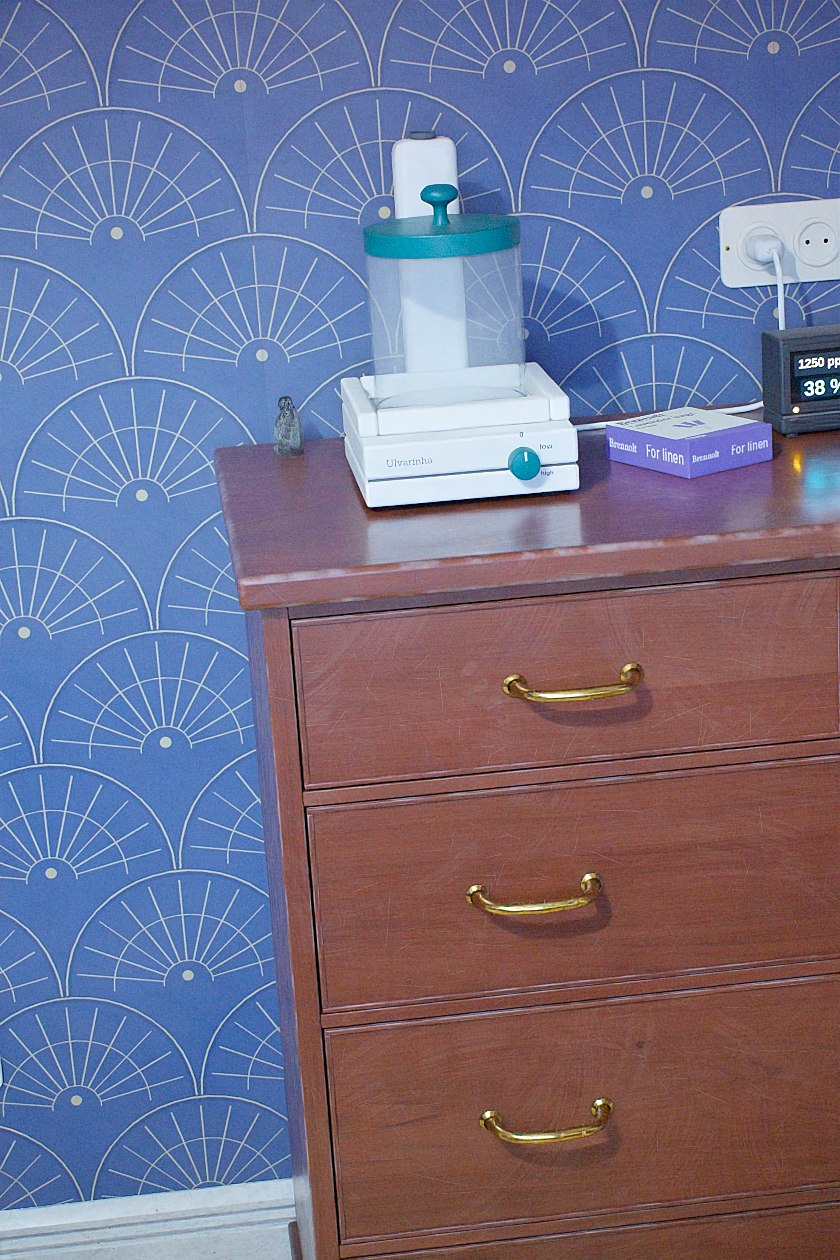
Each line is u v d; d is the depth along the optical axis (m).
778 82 2.503
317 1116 2.195
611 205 2.518
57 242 2.463
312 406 2.539
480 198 2.500
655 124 2.500
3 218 2.451
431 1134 2.215
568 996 2.192
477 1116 2.216
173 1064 2.722
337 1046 2.181
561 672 2.110
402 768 2.117
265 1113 2.752
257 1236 2.774
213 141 2.454
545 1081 2.214
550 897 2.166
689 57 2.486
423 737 2.111
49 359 2.494
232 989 2.706
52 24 2.405
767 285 2.560
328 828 2.124
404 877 2.144
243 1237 2.772
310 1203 2.223
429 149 2.332
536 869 2.157
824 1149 2.267
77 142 2.439
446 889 2.152
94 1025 2.699
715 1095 2.238
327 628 2.075
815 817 2.174
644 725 2.132
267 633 2.068
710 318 2.562
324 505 2.250
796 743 2.151
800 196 2.538
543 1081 2.214
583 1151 2.238
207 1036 2.718
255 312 2.505
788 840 2.177
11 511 2.532
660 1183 2.256
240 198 2.472
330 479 2.347
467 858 2.146
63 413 2.511
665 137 2.505
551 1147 2.233
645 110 2.495
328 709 2.094
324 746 2.103
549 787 2.134
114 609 2.573
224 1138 2.754
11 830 2.626
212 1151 2.757
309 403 2.538
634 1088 2.227
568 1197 2.249
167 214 2.468
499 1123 2.200
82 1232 2.754
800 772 2.161
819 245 2.548
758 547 2.076
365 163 2.477
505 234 2.228
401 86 2.461
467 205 2.501
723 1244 2.282
